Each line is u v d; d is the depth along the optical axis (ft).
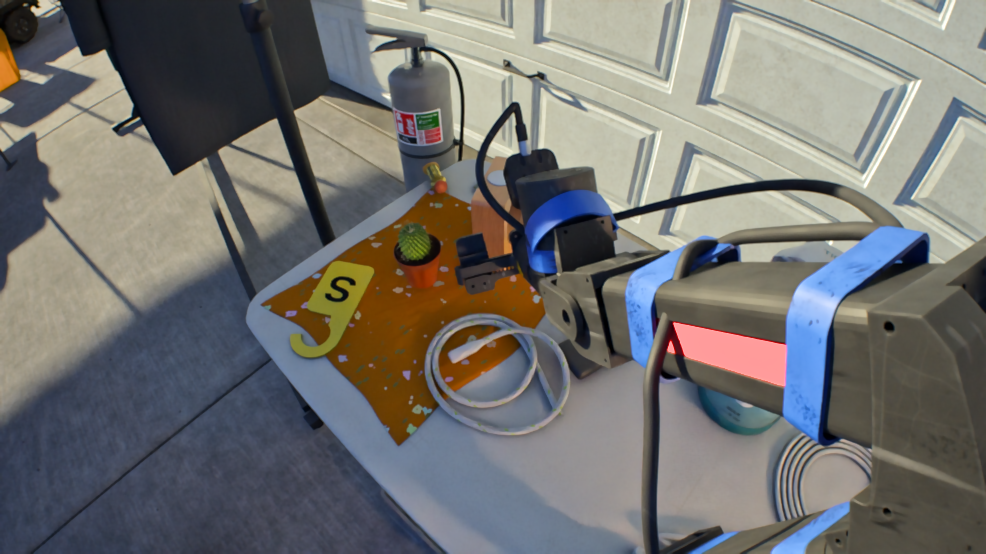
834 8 2.707
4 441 3.851
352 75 8.218
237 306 5.190
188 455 3.971
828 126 3.288
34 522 3.305
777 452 1.567
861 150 3.181
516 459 1.620
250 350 4.786
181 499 3.676
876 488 0.301
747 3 3.180
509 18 5.071
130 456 3.915
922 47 2.365
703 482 1.521
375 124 7.703
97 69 11.752
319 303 2.086
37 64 14.115
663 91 4.279
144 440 4.042
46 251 6.014
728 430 1.640
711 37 3.592
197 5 2.179
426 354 1.892
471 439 1.674
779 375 0.475
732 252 0.742
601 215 1.097
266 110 2.948
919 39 2.351
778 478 1.482
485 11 5.207
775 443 1.591
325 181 6.695
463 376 1.845
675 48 3.946
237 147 7.512
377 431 1.698
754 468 1.536
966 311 0.245
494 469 1.597
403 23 6.348
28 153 8.469
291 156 2.618
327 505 3.726
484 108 6.309
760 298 0.488
